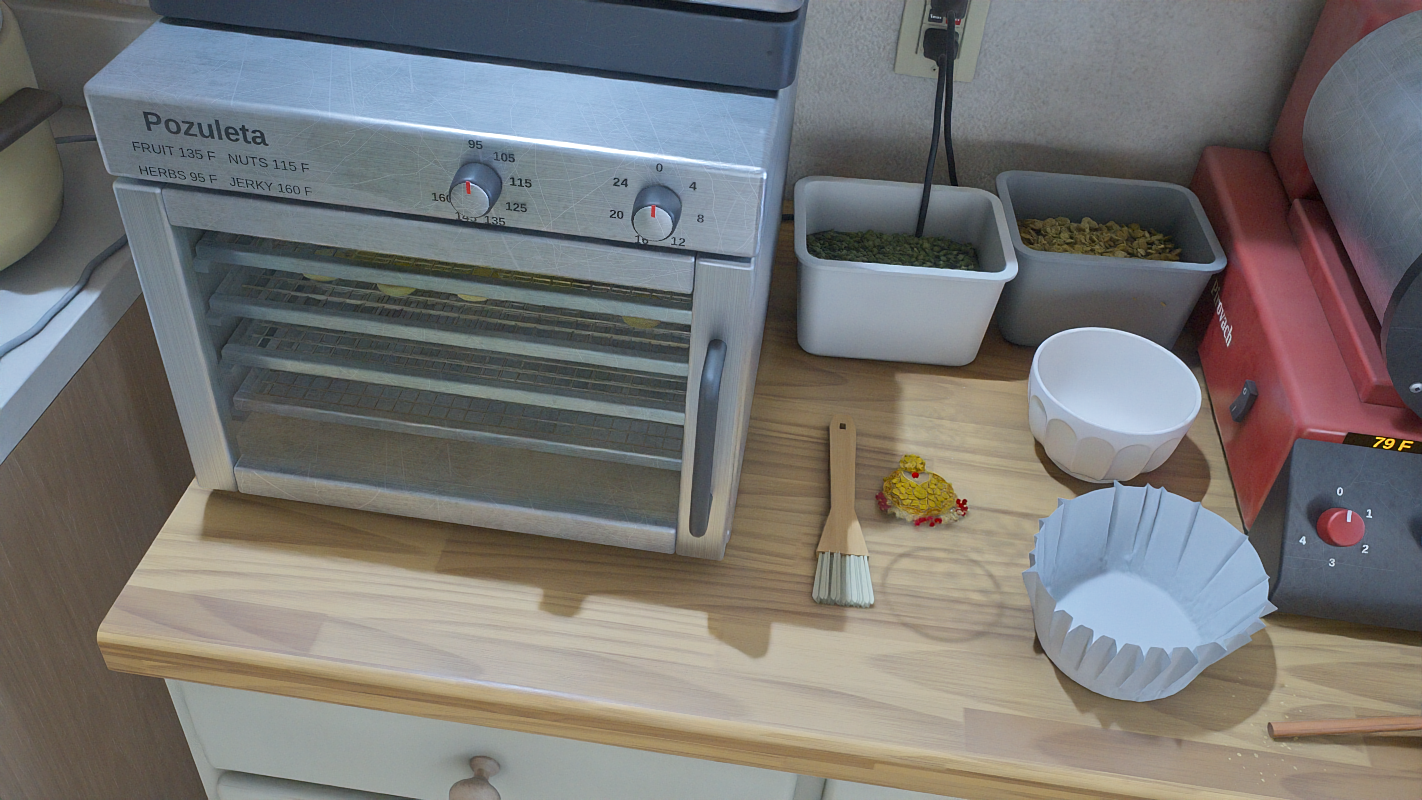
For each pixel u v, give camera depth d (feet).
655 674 2.510
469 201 2.089
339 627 2.545
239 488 2.722
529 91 2.199
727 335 2.277
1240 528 2.940
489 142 2.079
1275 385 2.795
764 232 2.253
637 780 2.725
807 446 3.053
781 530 2.834
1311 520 2.643
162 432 3.672
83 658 3.404
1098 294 3.266
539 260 2.221
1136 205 3.513
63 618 3.278
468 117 2.115
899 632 2.634
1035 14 3.433
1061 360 3.107
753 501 2.898
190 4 2.275
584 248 2.193
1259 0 3.332
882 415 3.159
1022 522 2.906
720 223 2.123
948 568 2.781
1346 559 2.636
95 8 3.757
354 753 2.800
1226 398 3.092
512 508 2.654
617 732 2.479
